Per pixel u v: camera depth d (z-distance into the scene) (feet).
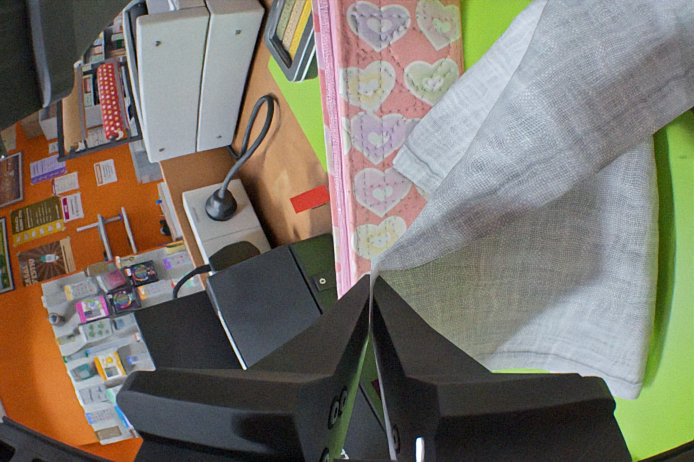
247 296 1.079
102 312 8.068
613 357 0.413
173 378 0.165
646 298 0.367
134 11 1.703
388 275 0.422
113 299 8.228
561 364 0.481
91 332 7.724
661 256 0.380
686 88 0.262
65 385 7.369
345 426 0.301
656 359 0.403
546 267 0.418
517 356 0.505
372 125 0.569
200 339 1.182
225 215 1.620
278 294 1.072
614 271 0.379
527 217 0.415
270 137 1.410
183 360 1.136
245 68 1.311
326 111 0.580
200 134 1.601
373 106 0.556
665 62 0.263
